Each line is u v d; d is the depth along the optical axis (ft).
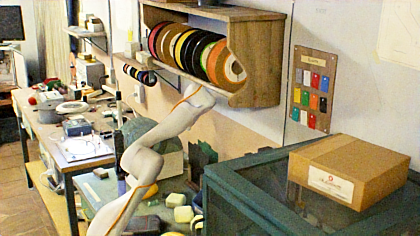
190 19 7.041
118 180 5.927
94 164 7.317
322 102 4.842
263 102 5.374
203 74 5.804
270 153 4.010
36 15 15.692
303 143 4.249
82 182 6.795
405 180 3.516
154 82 7.643
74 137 8.228
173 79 7.948
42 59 15.897
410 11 3.760
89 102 10.080
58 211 9.504
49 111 8.810
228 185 3.452
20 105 9.948
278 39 5.192
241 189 3.369
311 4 4.759
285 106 5.453
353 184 3.098
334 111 4.771
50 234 10.026
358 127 4.525
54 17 13.454
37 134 8.470
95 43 11.496
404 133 4.061
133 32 9.149
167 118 4.485
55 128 8.637
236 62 5.562
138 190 4.075
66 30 10.962
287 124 5.484
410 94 3.931
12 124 14.810
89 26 10.706
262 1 5.450
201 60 5.719
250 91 5.211
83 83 10.668
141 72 7.756
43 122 8.898
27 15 17.067
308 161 3.365
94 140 8.013
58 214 9.392
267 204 3.170
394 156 3.451
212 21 6.503
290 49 5.183
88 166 7.269
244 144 6.381
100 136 8.306
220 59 5.227
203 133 7.362
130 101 10.021
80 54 11.447
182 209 5.910
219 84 5.328
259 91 5.285
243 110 6.245
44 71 16.030
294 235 2.853
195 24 6.936
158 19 6.814
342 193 3.189
